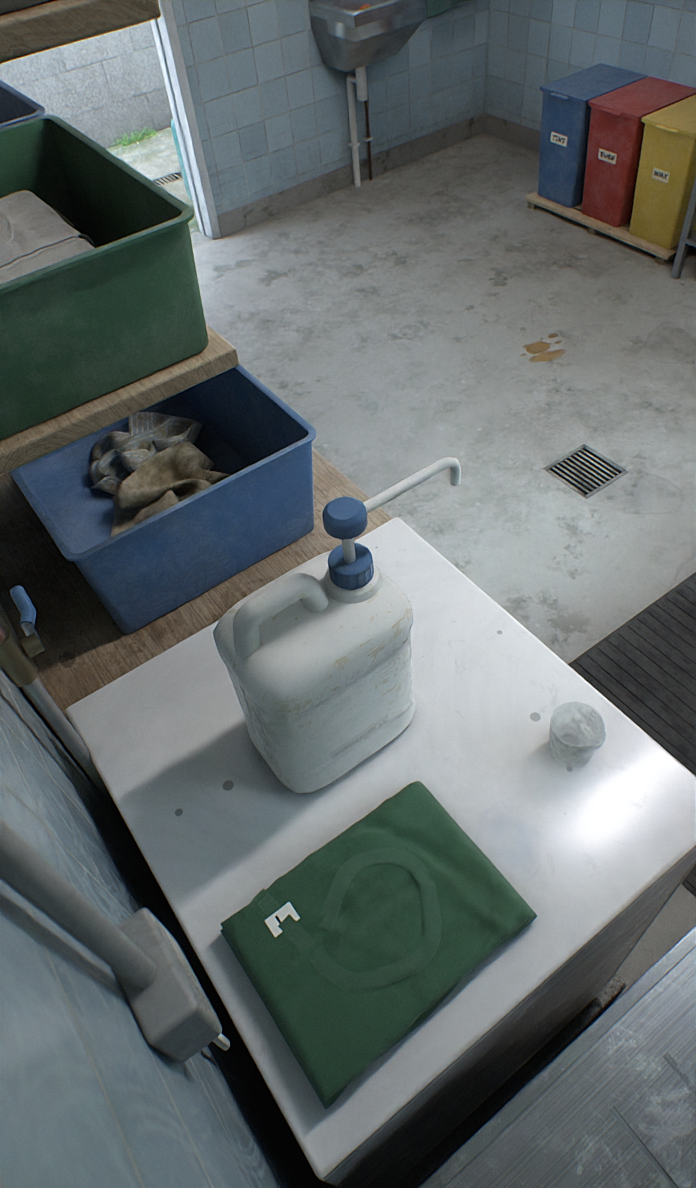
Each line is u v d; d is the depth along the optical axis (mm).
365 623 742
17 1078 274
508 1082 1394
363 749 875
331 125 3908
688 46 3293
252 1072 1019
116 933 462
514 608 2215
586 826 826
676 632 2104
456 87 4199
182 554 1096
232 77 3489
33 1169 245
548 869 801
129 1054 447
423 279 3465
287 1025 701
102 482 1334
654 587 2218
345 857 799
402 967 721
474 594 1047
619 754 876
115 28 609
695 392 2772
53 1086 303
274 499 1138
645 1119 714
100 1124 330
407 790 842
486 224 3750
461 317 3233
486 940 734
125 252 731
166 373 838
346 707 793
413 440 2743
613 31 3535
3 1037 283
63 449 1441
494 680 955
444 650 992
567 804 844
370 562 742
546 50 3872
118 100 4753
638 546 2324
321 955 738
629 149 3242
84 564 998
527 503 2486
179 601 1162
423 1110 811
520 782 865
